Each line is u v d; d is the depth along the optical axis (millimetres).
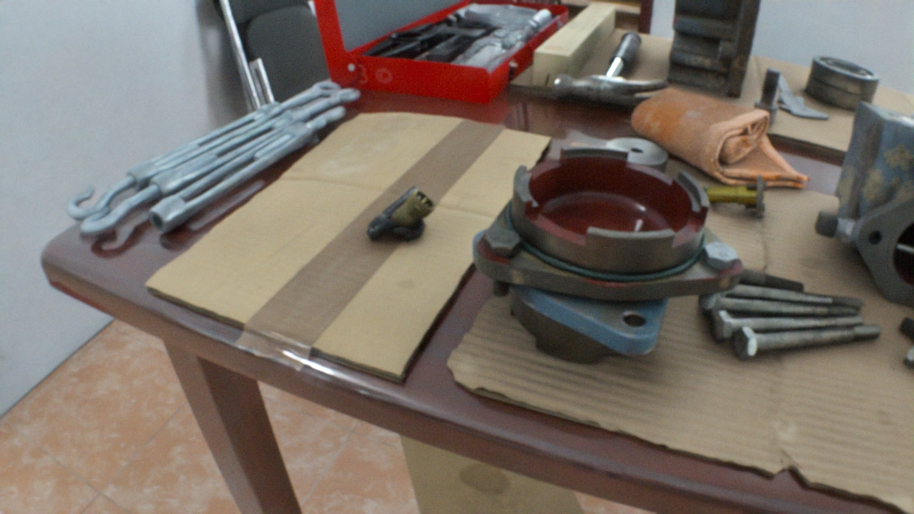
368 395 313
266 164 517
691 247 286
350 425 1210
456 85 687
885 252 351
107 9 1213
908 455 249
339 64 722
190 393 541
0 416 1141
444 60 738
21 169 1107
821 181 534
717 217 458
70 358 1336
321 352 327
